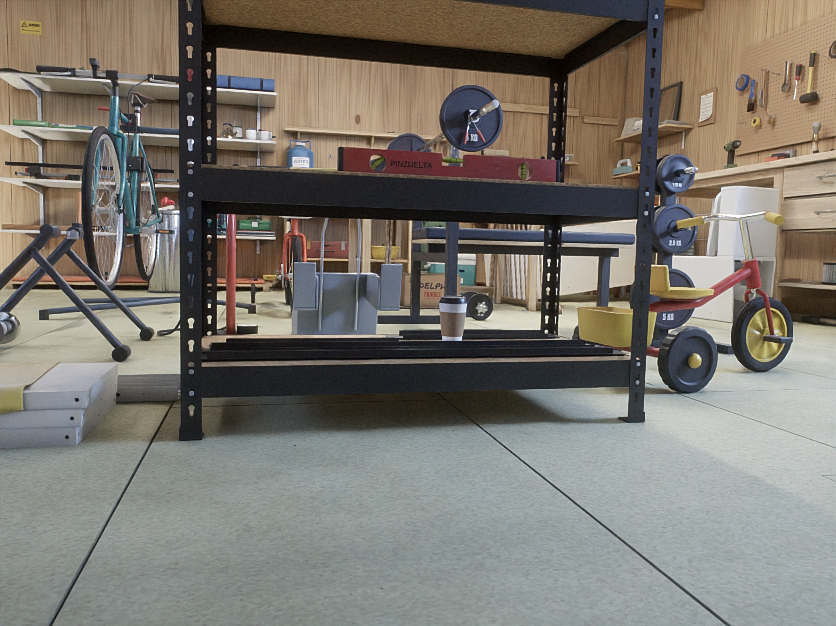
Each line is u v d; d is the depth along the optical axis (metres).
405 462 1.074
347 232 6.037
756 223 3.626
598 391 1.681
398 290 2.094
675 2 5.336
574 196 1.300
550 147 1.754
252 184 1.159
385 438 1.210
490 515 0.864
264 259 5.889
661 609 0.642
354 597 0.651
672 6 5.354
